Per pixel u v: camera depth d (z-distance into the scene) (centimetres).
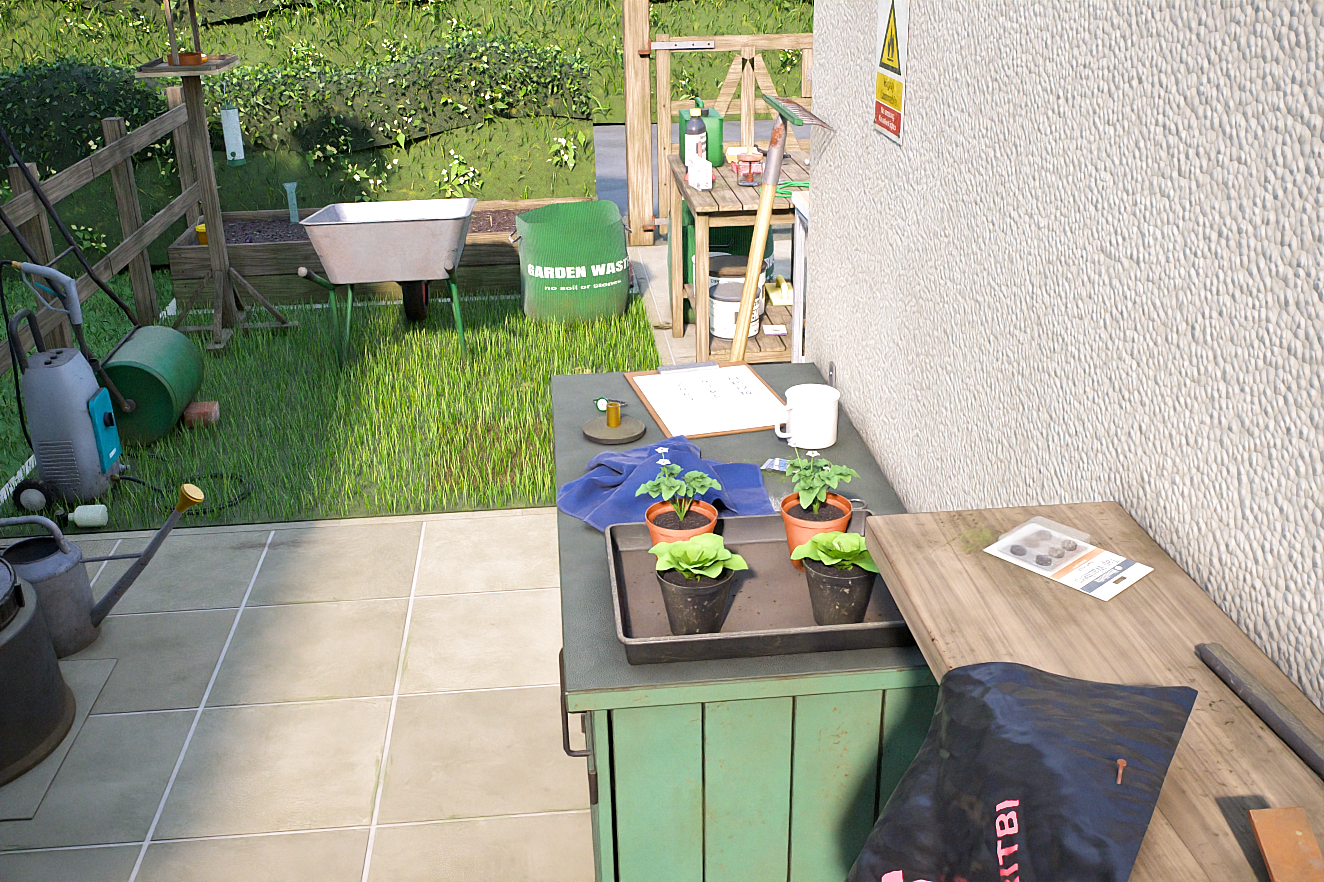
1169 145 95.8
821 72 213.4
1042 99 119.8
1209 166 90.2
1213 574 92.9
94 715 289.2
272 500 392.7
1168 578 95.6
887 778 146.9
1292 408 81.6
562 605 152.7
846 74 196.0
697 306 441.2
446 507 385.8
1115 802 67.3
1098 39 107.0
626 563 160.7
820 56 213.4
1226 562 90.9
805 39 642.2
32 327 384.0
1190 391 94.8
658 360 506.1
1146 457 102.6
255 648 314.2
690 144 468.4
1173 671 84.1
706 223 429.7
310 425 443.5
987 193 136.4
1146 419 102.3
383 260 465.4
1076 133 112.6
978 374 142.6
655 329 544.4
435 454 423.2
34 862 243.7
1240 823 70.1
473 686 297.3
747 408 208.6
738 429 200.8
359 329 551.8
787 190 437.8
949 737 81.5
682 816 146.3
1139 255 101.9
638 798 144.6
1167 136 96.1
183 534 372.9
